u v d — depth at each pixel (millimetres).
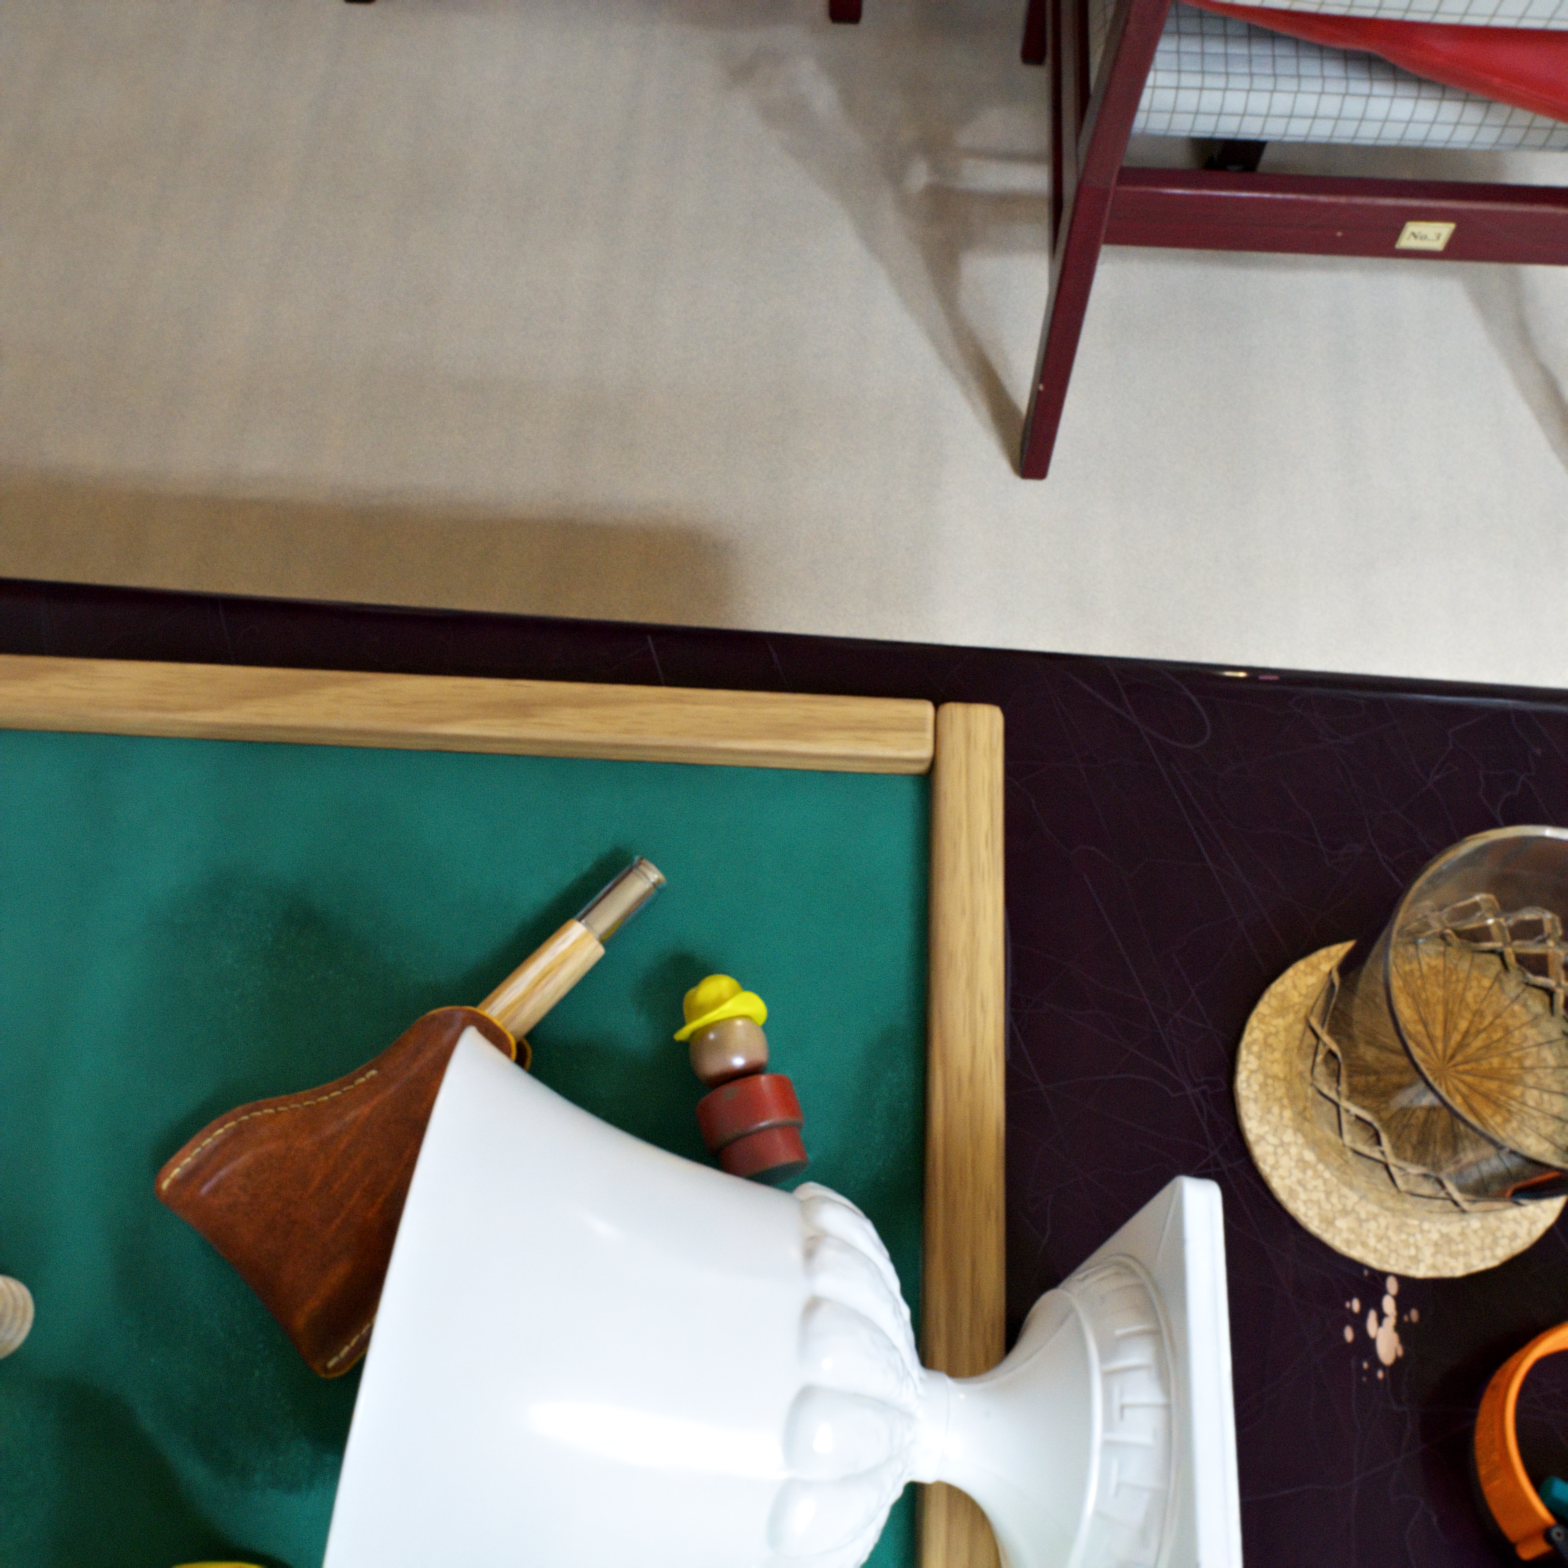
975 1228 394
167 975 433
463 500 1204
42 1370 392
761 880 443
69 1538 376
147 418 1238
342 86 1384
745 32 1408
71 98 1381
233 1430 385
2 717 459
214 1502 379
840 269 1294
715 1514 290
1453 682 484
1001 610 1160
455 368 1256
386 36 1409
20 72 1394
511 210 1324
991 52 1395
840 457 1217
